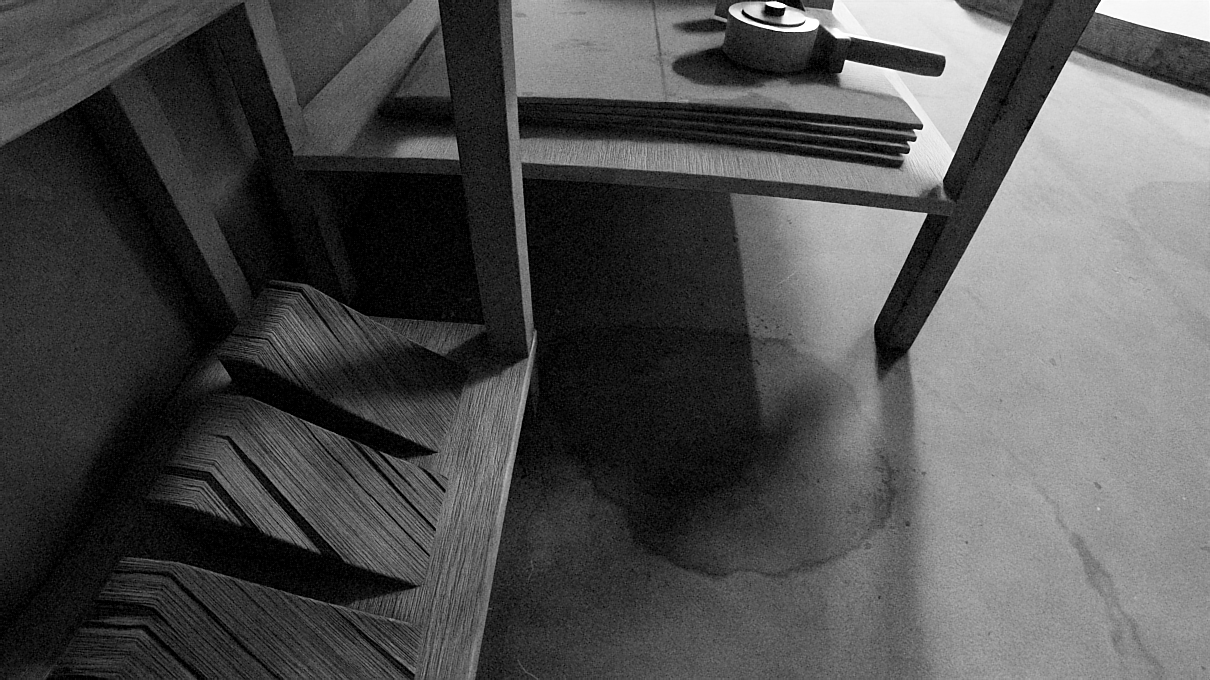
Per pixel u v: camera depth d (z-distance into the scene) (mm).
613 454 586
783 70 637
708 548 520
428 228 823
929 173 575
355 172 833
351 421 447
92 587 367
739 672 445
